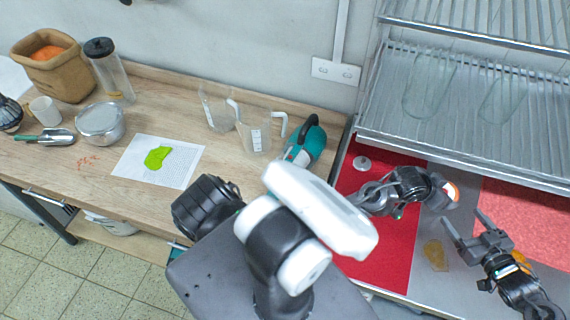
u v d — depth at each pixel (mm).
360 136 963
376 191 826
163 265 1933
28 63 1422
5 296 1995
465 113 961
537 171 860
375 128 942
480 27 1046
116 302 1973
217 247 527
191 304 484
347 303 480
